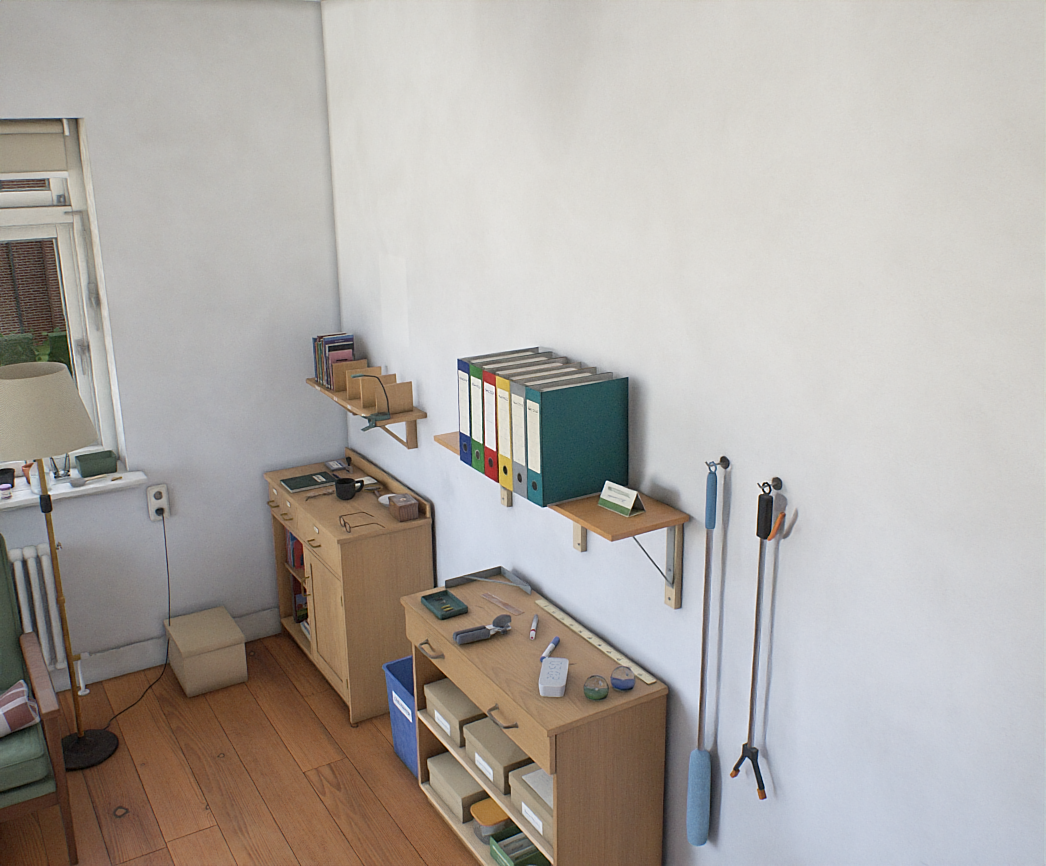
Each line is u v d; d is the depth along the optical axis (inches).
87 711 166.68
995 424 73.78
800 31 83.54
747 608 100.35
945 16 72.17
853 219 81.87
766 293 91.46
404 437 167.14
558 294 120.81
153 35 157.06
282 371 180.28
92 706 168.09
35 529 165.01
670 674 113.24
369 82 157.37
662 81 99.06
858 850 92.39
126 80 156.58
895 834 88.24
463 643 121.40
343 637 159.27
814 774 95.81
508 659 118.52
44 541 166.17
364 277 171.19
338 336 171.67
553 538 130.70
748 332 94.22
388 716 164.26
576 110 111.97
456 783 135.32
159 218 163.72
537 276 124.21
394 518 160.59
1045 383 70.00
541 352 126.15
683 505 106.54
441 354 150.46
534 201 122.17
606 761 110.55
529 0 116.49
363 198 166.37
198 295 169.70
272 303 176.49
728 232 94.44
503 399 112.10
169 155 162.28
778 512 94.50
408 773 149.93
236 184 168.69
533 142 120.36
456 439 131.53
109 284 162.15
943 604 80.16
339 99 168.56
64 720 164.26
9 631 144.49
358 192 167.77
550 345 124.10
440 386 152.44
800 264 87.46
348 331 181.39
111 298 162.79
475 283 138.05
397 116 150.75
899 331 79.73
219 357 173.93
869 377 82.96
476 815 130.20
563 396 106.80
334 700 168.95
